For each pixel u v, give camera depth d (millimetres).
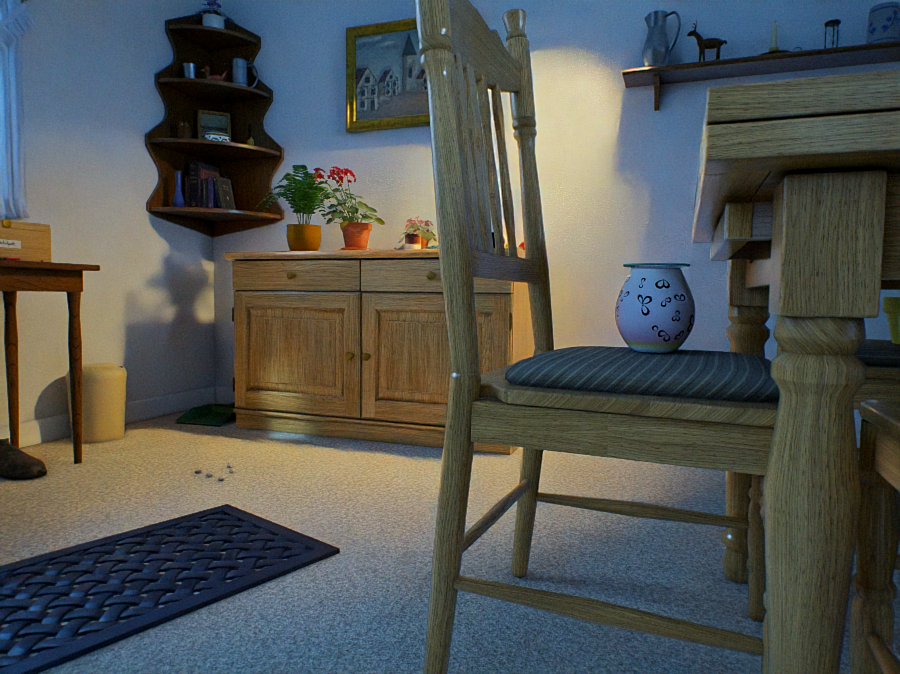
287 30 3018
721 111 536
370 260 2408
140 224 2801
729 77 2375
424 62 852
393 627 1095
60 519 1591
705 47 2320
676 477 2025
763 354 1245
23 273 1899
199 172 2952
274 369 2586
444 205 849
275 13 3036
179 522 1552
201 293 3169
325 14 2944
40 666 953
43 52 2356
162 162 2883
